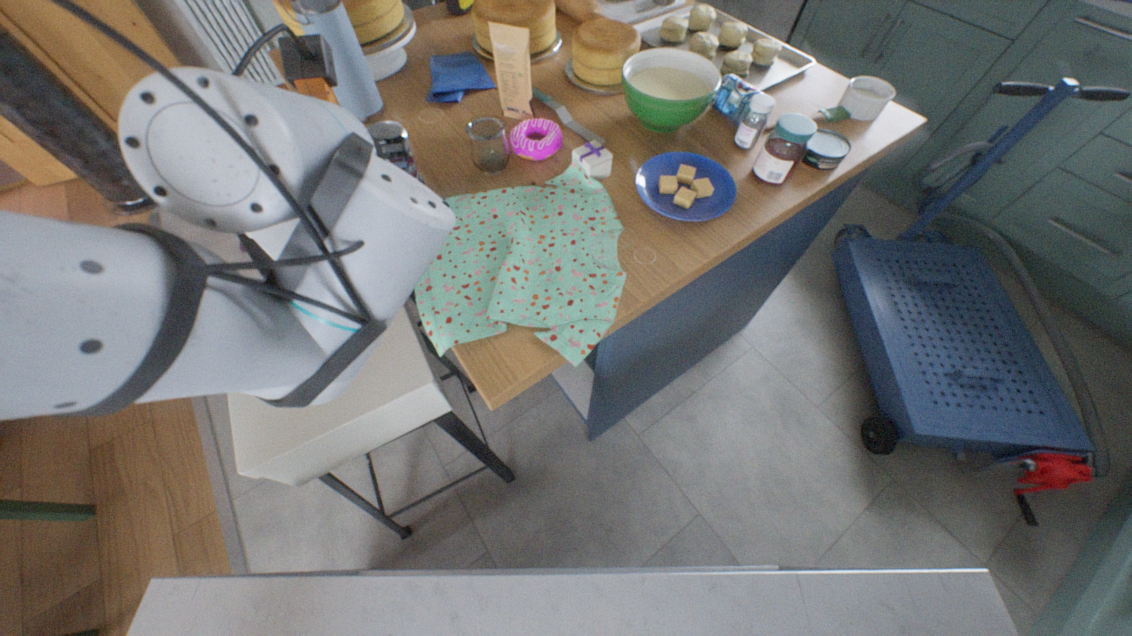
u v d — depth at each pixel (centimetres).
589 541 123.7
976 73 153.3
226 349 25.0
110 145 177.8
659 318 82.4
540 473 133.9
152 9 190.4
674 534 124.8
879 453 131.5
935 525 126.4
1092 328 164.2
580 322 58.9
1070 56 134.0
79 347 19.3
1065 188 149.2
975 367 135.5
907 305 148.4
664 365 120.4
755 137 77.7
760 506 129.0
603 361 85.7
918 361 136.4
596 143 73.8
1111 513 126.0
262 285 25.7
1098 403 147.5
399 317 72.3
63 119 162.9
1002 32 143.0
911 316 145.8
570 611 55.9
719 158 78.8
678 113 74.9
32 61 151.8
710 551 122.4
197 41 206.6
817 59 195.7
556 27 106.5
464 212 70.1
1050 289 170.5
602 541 123.7
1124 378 152.8
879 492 131.4
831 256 183.4
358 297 31.0
